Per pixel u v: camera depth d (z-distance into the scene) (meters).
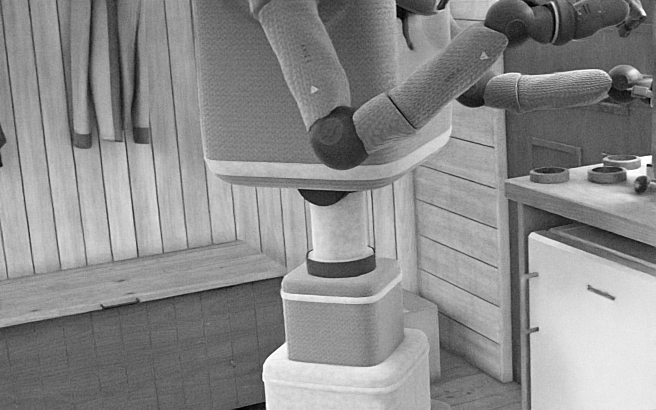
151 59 3.363
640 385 1.831
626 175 2.016
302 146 1.795
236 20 1.784
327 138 1.559
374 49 1.723
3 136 3.123
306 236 3.698
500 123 3.265
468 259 3.545
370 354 1.984
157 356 3.149
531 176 2.052
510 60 3.190
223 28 1.796
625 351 1.857
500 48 1.514
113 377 3.107
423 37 1.976
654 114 1.826
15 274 3.318
